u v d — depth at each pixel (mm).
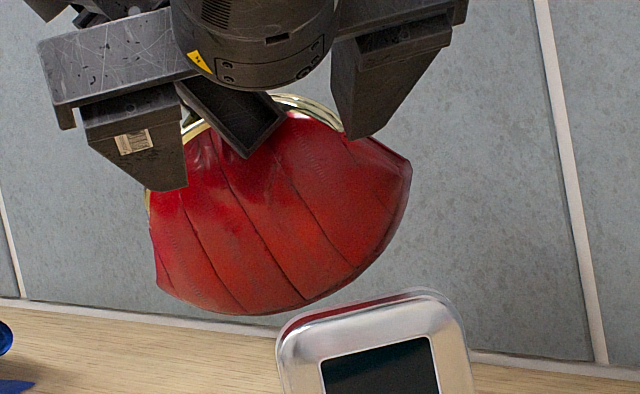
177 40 599
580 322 796
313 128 724
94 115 603
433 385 704
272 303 763
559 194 782
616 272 772
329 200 727
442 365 703
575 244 788
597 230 773
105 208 1024
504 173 801
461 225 829
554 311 805
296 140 726
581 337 798
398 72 651
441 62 808
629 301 772
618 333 782
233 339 957
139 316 1038
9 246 1113
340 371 698
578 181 772
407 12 609
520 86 779
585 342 797
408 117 833
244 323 970
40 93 1036
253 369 899
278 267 751
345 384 699
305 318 702
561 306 801
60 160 1042
